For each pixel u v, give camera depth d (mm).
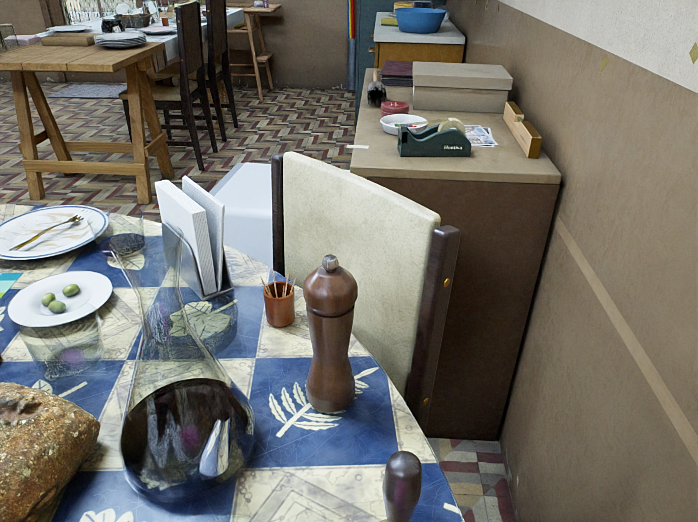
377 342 728
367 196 668
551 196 1045
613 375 791
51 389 570
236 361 615
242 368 605
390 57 2336
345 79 4900
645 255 714
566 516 942
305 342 647
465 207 1069
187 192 755
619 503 750
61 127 3821
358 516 450
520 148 1151
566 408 970
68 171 2670
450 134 1065
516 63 1439
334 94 4793
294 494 467
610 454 787
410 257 626
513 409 1318
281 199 809
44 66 2143
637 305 729
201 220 667
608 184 838
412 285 642
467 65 1478
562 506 964
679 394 619
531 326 1205
